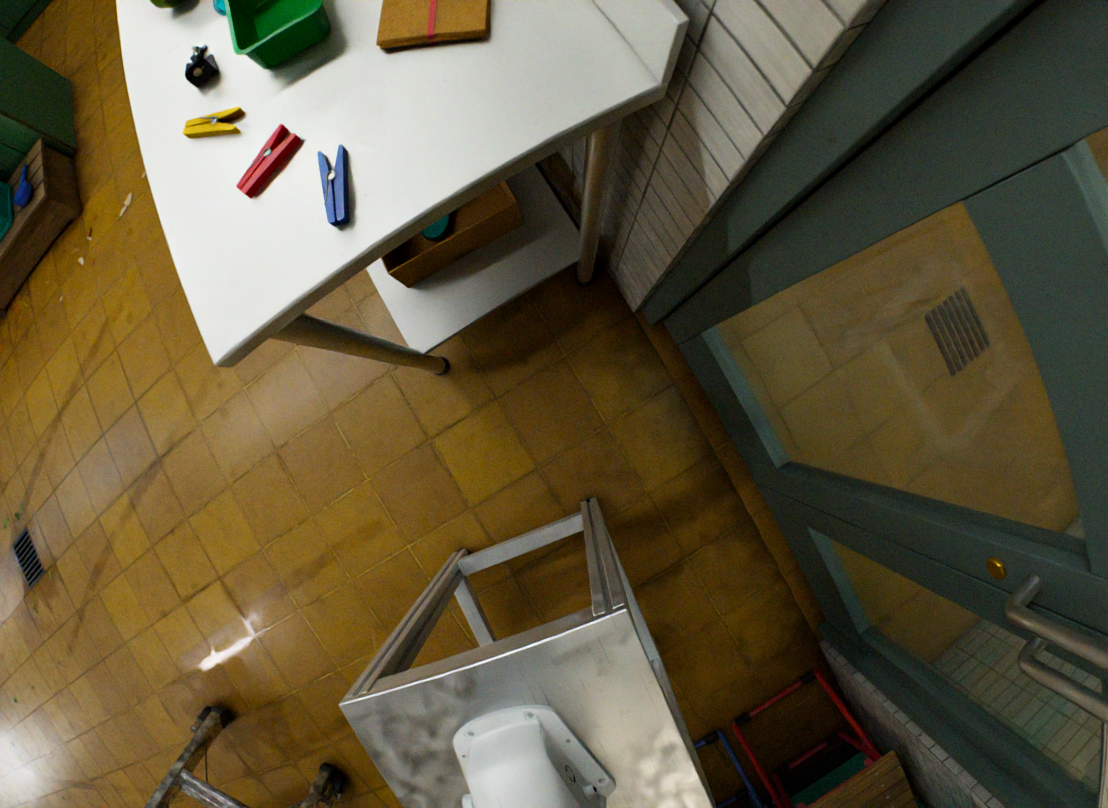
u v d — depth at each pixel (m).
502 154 0.419
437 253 0.957
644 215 0.781
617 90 0.420
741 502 1.293
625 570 1.290
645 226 0.809
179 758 1.009
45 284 1.237
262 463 1.266
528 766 0.491
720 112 0.417
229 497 1.265
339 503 1.272
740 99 0.378
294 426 1.267
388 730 0.556
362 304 1.268
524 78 0.418
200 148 0.411
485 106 0.418
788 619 1.301
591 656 0.560
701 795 0.565
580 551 1.287
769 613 1.299
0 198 0.943
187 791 0.980
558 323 1.279
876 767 0.868
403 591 1.278
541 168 1.273
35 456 1.243
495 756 0.505
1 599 1.239
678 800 0.565
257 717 1.272
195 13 0.407
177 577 1.263
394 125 0.416
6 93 0.812
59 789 1.249
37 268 1.234
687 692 1.297
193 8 0.407
